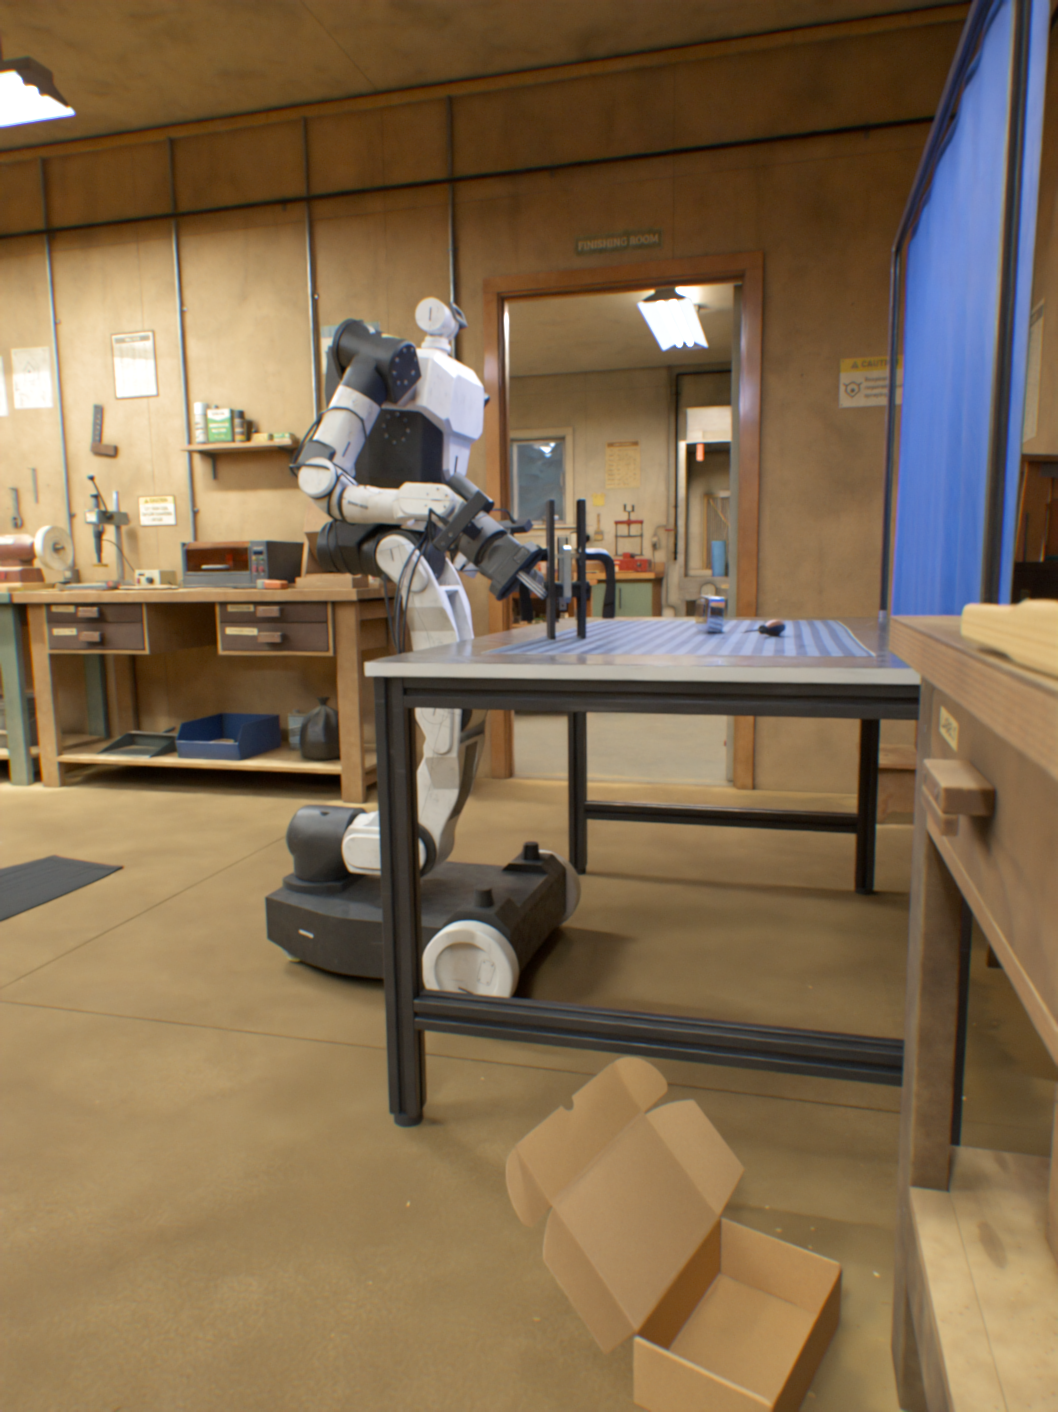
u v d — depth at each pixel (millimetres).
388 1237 1339
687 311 5702
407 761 1521
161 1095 1715
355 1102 1684
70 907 2705
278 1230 1357
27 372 4661
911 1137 1010
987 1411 743
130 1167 1507
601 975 2199
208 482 4493
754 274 3740
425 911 2143
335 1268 1281
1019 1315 837
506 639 1961
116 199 4413
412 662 1477
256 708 4594
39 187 4507
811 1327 1074
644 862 3048
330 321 4228
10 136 4360
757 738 3999
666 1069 1780
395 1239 1335
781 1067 1423
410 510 1788
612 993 2105
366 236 4133
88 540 4706
